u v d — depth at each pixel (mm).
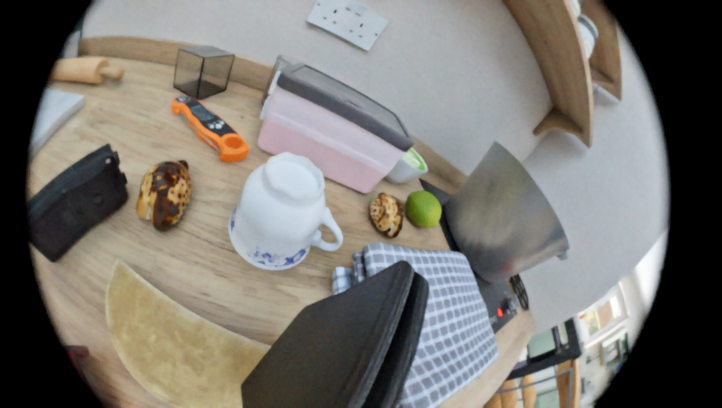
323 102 192
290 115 204
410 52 332
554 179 453
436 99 420
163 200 103
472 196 332
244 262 142
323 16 260
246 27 254
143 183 94
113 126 110
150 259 92
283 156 136
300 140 227
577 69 149
